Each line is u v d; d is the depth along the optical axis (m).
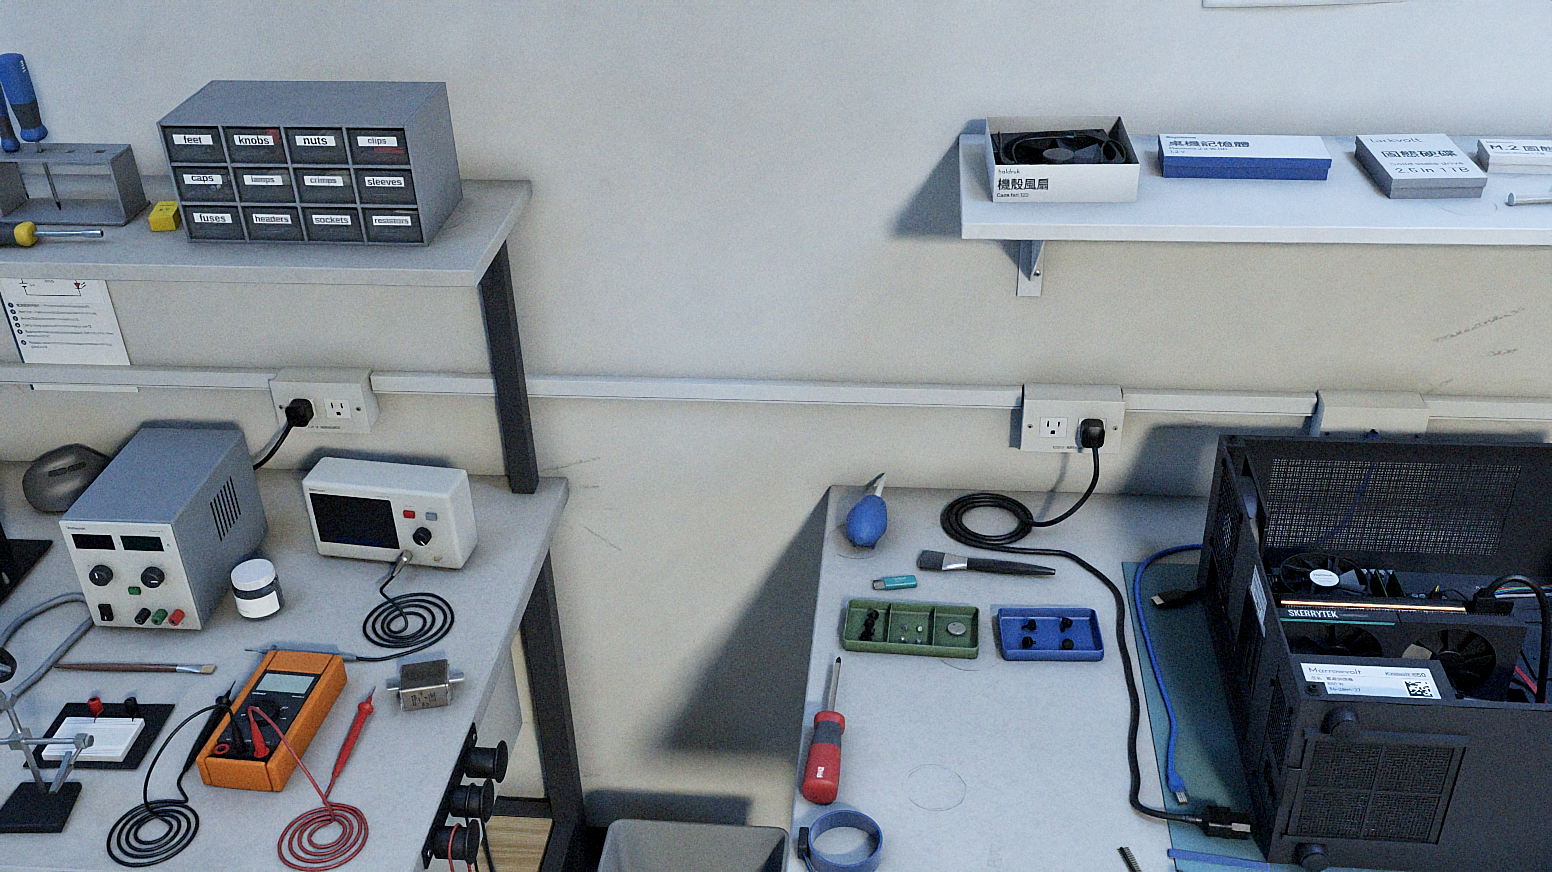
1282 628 1.324
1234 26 1.550
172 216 1.614
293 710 1.514
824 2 1.579
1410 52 1.547
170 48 1.681
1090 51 1.579
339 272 1.528
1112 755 1.475
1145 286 1.717
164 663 1.642
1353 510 1.641
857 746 1.496
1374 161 1.484
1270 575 1.633
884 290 1.753
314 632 1.680
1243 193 1.471
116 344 1.900
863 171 1.676
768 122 1.656
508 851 2.152
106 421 1.970
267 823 1.431
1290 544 1.675
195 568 1.660
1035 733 1.505
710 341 1.814
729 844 2.008
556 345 1.839
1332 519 1.810
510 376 1.817
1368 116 1.587
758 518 1.950
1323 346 1.736
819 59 1.612
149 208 1.678
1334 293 1.699
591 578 2.032
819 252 1.735
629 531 1.982
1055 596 1.696
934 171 1.668
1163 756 1.469
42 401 1.963
